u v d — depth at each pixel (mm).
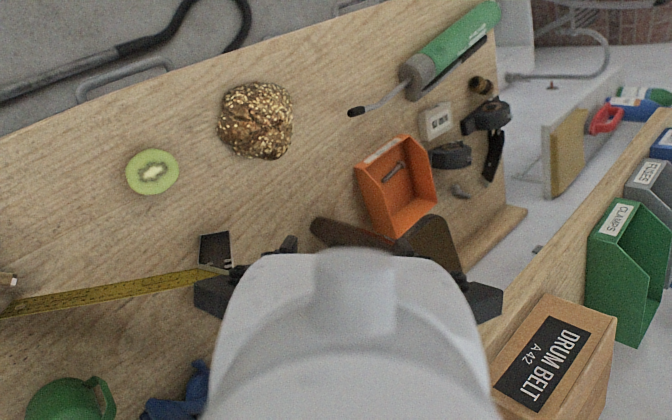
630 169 552
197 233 558
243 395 74
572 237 455
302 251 683
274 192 623
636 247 529
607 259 468
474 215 1012
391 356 79
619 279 468
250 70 558
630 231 526
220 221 576
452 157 800
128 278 512
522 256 938
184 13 1295
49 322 461
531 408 321
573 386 325
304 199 663
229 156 564
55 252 452
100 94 1219
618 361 642
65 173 444
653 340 656
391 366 75
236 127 533
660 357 628
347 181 716
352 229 605
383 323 85
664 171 574
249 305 141
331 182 692
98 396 514
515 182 1235
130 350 532
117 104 463
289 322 98
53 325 464
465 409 69
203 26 1372
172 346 569
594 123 1106
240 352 103
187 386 563
